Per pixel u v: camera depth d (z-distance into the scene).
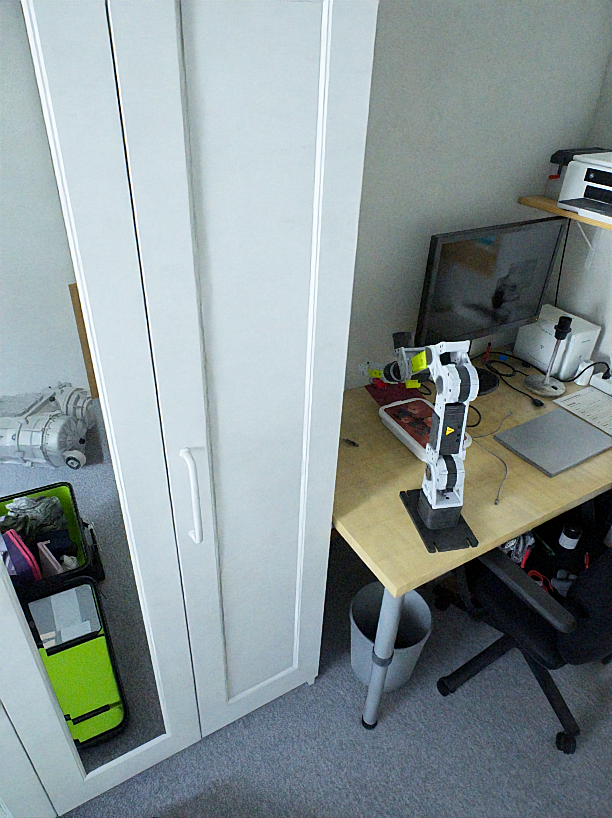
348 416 1.776
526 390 1.950
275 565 1.357
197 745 1.631
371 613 1.886
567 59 1.693
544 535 1.757
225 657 1.444
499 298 1.823
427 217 1.725
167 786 1.540
